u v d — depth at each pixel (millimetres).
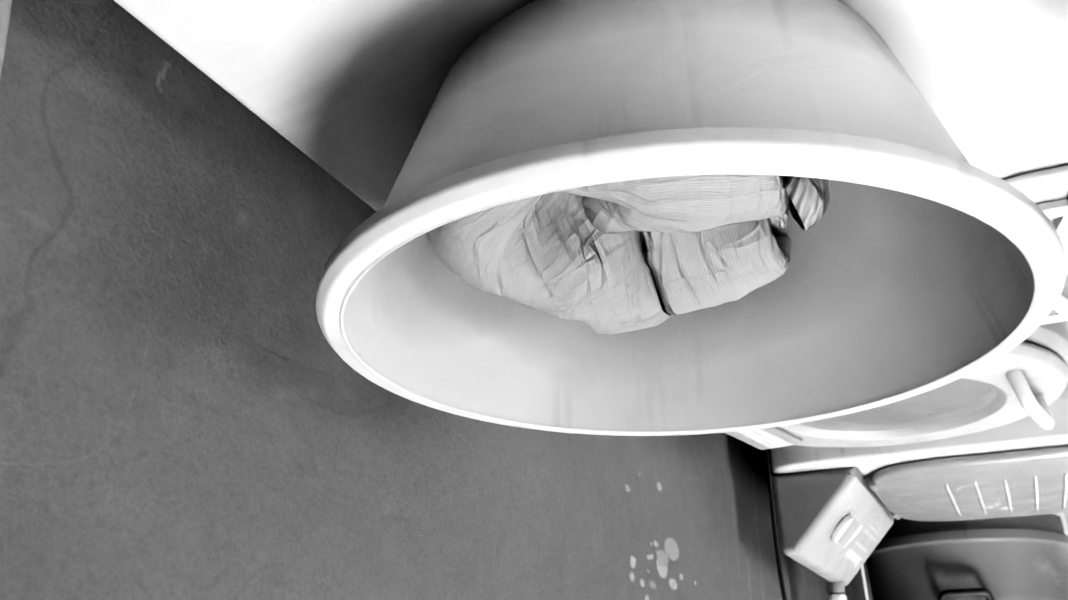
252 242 574
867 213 533
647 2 381
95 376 455
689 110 331
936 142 360
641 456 1132
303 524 569
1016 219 340
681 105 333
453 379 554
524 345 587
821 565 1523
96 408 452
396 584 643
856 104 348
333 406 616
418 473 692
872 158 308
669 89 341
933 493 1470
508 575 786
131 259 487
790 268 578
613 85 348
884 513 1646
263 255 581
